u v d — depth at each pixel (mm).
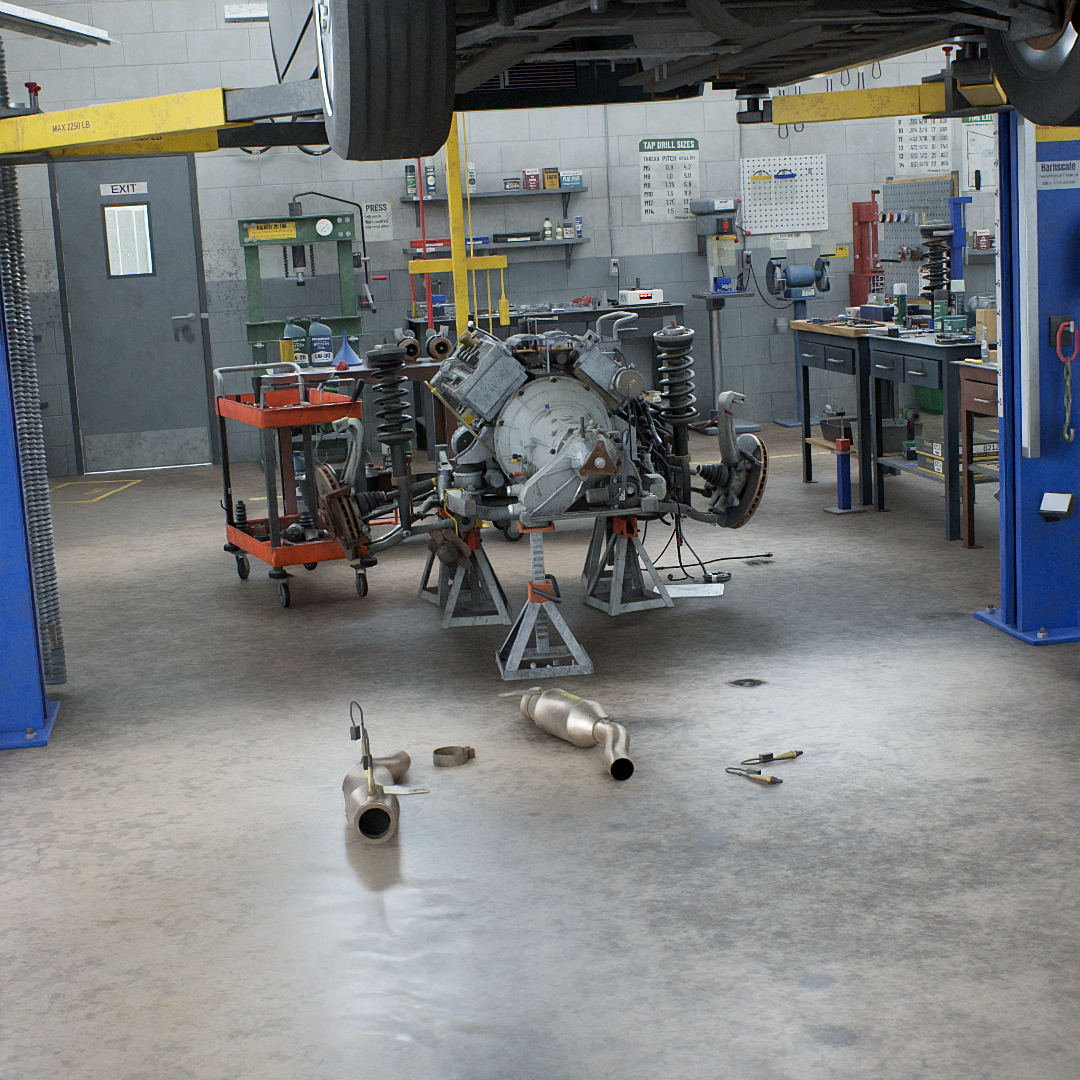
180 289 12106
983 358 7627
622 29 4672
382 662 6383
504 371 6633
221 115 4679
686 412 7117
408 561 8302
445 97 3649
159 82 11870
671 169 12552
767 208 12696
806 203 12739
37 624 5753
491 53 4676
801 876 4104
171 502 10644
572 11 3734
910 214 9463
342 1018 3497
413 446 12548
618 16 4132
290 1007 3560
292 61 5470
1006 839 4260
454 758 5097
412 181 12111
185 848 4535
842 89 12674
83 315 12023
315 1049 3368
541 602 6113
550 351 6775
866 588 7146
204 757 5330
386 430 6956
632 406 7217
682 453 7078
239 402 7935
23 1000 3660
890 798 4606
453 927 3924
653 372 12761
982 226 13012
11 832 4735
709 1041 3309
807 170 12702
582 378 6719
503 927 3908
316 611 7314
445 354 8556
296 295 12246
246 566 8080
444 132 3758
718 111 12546
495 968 3693
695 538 8466
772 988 3520
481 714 5628
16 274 5876
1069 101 3993
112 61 11798
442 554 6713
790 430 12378
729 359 12842
